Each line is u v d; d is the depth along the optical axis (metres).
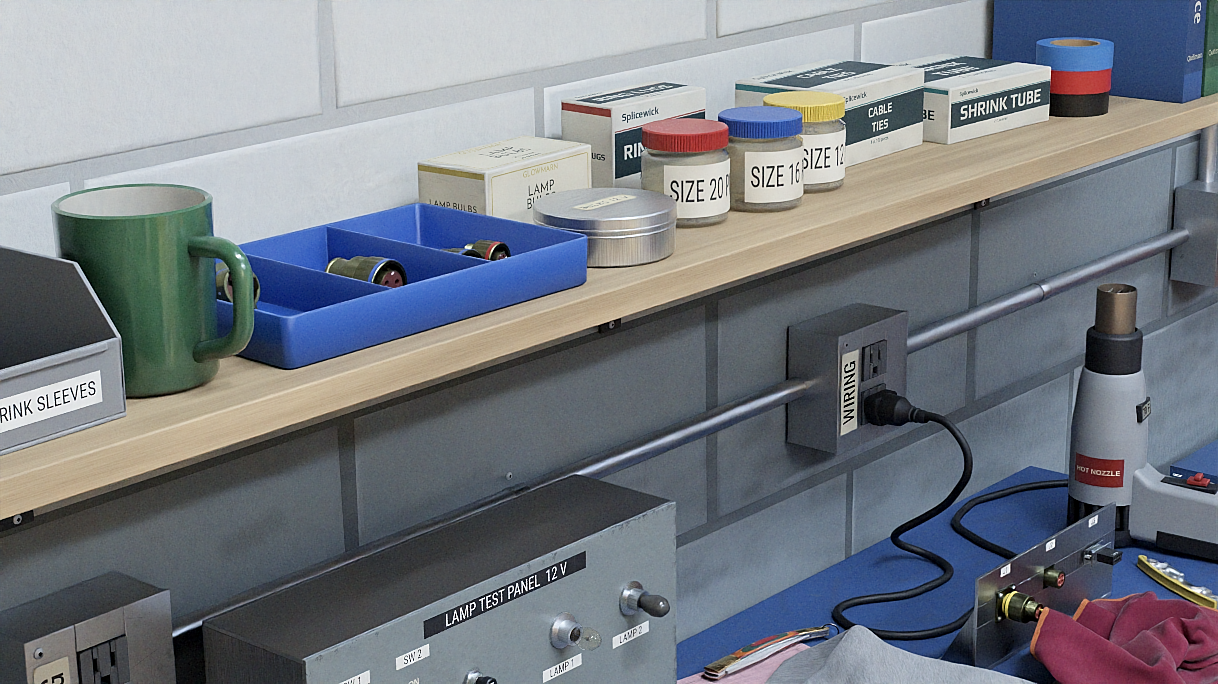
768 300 1.851
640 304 1.361
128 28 1.307
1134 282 2.358
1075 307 2.266
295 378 1.169
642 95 1.577
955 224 2.058
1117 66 1.948
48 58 1.268
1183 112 1.879
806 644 1.813
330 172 1.449
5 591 1.311
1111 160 2.273
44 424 1.070
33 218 1.280
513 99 1.570
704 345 1.795
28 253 1.127
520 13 1.561
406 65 1.485
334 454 1.498
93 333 1.108
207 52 1.355
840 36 1.865
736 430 1.848
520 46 1.567
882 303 1.986
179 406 1.125
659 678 1.554
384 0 1.459
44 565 1.329
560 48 1.600
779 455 1.903
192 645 1.430
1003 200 2.120
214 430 1.117
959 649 1.752
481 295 1.280
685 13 1.702
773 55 1.798
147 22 1.317
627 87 1.610
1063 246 2.225
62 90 1.279
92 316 1.105
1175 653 1.733
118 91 1.309
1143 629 1.788
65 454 1.055
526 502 1.534
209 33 1.353
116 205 1.180
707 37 1.729
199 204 1.133
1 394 1.047
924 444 2.086
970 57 1.884
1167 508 1.975
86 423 1.091
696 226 1.494
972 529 2.058
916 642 1.814
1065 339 2.262
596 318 1.331
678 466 1.797
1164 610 1.790
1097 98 1.861
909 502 2.083
